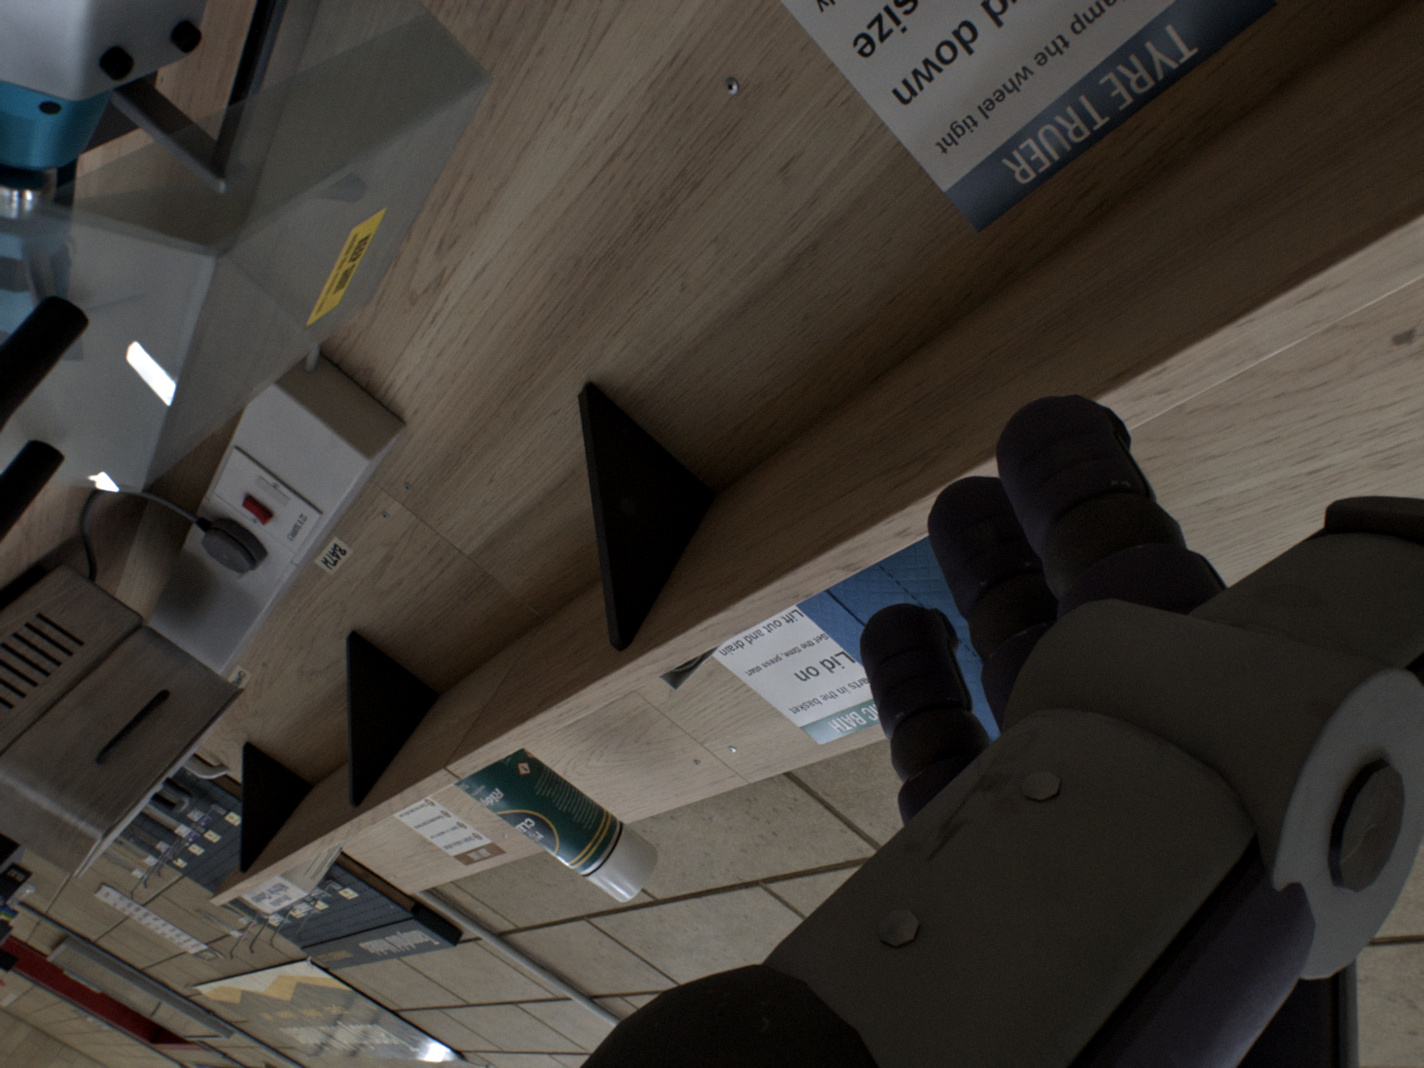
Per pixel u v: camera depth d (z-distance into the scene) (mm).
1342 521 69
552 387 644
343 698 1142
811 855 1023
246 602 940
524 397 661
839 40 424
